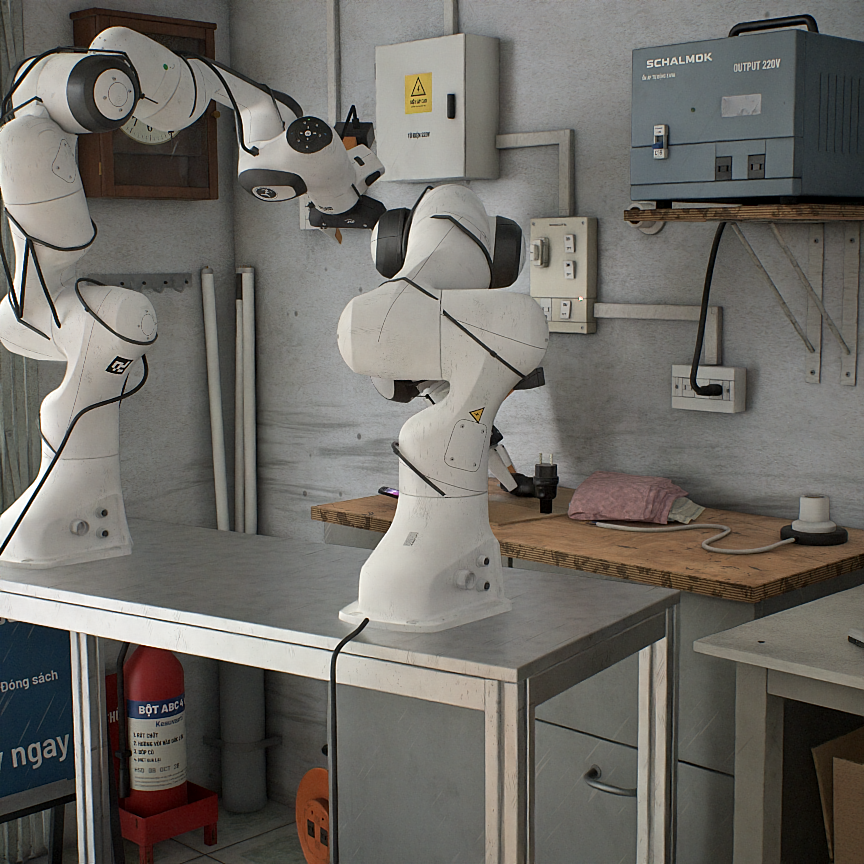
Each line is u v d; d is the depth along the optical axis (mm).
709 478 2406
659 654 1855
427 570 1699
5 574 1989
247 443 3212
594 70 2493
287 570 2001
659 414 2465
